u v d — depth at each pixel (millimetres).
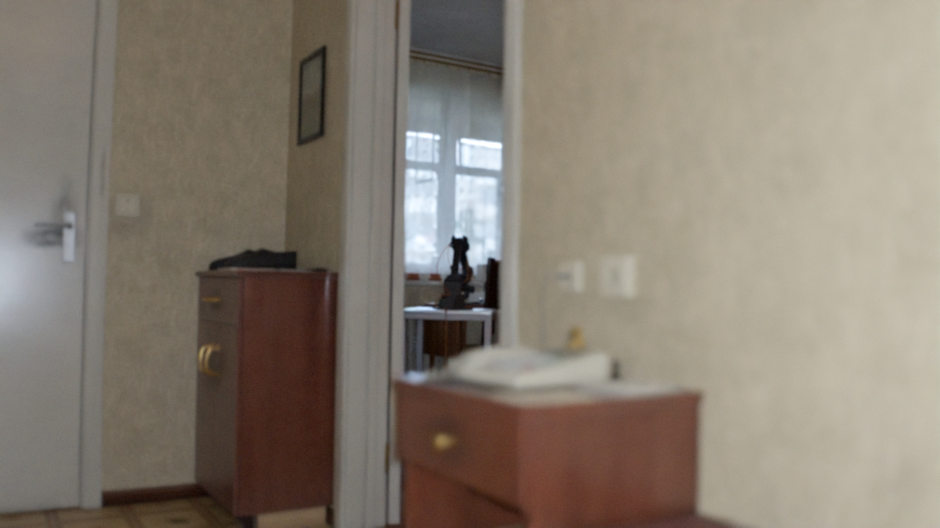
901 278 1081
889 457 1086
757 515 1270
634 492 1294
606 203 1609
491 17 4814
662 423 1330
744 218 1316
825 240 1185
